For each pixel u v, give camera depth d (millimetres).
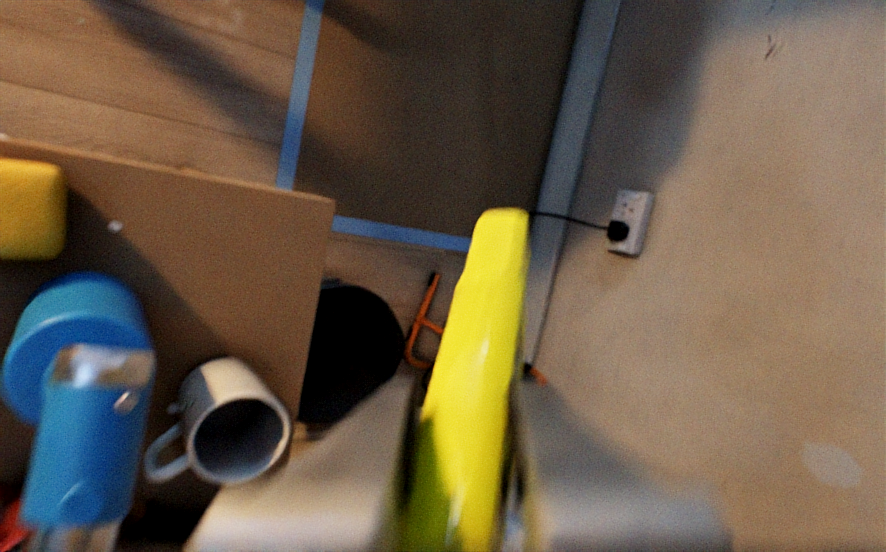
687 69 1316
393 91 1358
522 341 191
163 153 1133
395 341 1273
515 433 128
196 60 1126
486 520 126
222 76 1157
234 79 1170
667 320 1296
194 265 499
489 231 216
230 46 1152
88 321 360
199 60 1129
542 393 141
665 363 1289
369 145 1357
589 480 106
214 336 523
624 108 1460
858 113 1015
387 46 1324
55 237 406
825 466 1004
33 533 232
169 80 1109
